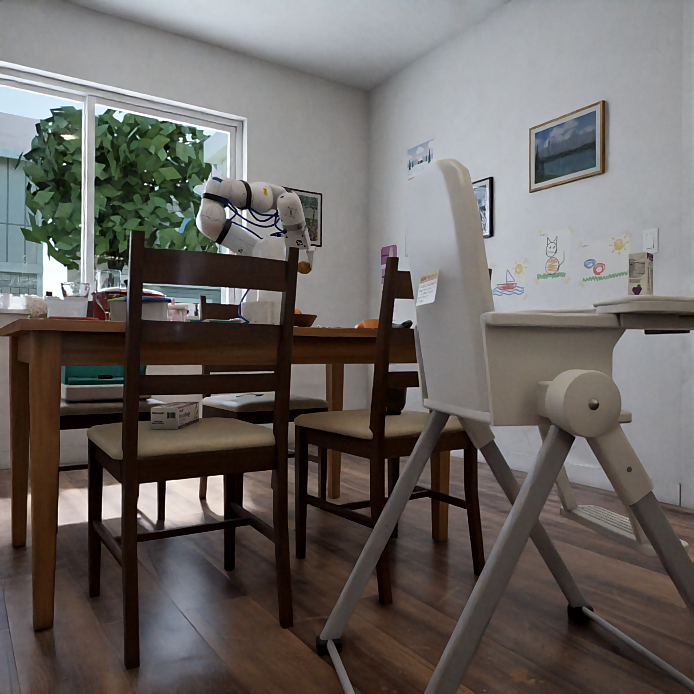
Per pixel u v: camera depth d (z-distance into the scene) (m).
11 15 3.407
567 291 3.176
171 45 3.901
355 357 1.950
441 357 1.181
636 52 2.860
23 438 2.062
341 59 4.242
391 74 4.466
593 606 1.604
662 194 2.749
